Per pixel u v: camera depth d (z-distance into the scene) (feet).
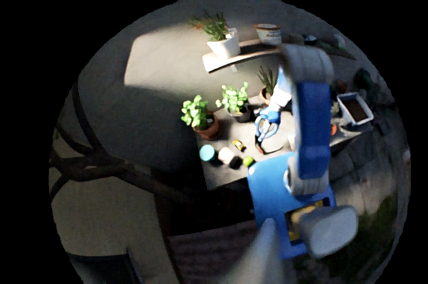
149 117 2.649
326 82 0.552
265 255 0.397
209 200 5.601
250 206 5.341
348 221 0.706
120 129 2.507
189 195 3.249
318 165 0.964
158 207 4.525
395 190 2.793
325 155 0.887
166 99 2.384
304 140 0.876
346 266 3.365
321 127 0.772
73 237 0.970
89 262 1.166
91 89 1.007
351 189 4.181
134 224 3.256
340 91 2.327
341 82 2.156
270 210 1.672
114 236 2.383
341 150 3.821
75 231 1.138
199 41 1.354
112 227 2.446
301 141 0.902
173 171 5.835
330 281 3.501
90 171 0.863
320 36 1.019
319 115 0.719
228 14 0.845
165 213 4.762
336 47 0.963
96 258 1.480
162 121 2.952
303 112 0.743
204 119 2.519
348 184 4.269
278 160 1.764
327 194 1.490
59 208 0.732
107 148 2.808
